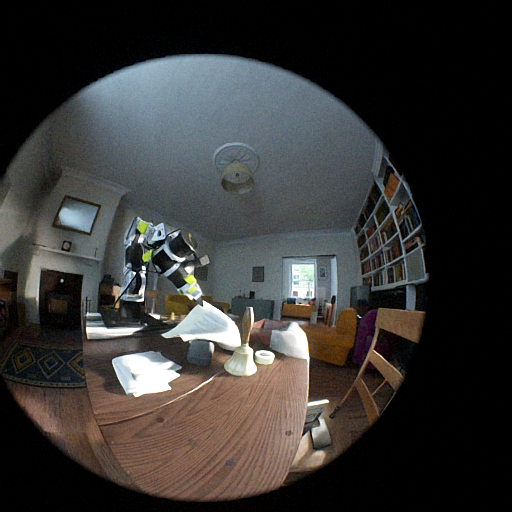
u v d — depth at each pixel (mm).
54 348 706
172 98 404
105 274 2019
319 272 4419
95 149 823
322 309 4059
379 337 410
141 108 457
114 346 282
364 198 805
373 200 587
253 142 948
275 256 3385
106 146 856
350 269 1898
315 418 117
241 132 839
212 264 4770
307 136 557
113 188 1740
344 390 412
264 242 3650
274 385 182
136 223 459
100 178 1438
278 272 3281
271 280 3391
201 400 155
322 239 2477
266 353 311
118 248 2337
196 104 508
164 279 3243
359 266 1591
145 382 171
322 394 533
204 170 1570
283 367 246
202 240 4302
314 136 501
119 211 2262
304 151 792
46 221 920
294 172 1210
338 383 553
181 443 66
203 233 3984
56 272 1343
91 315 381
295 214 2209
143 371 186
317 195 1444
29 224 756
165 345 369
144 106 440
